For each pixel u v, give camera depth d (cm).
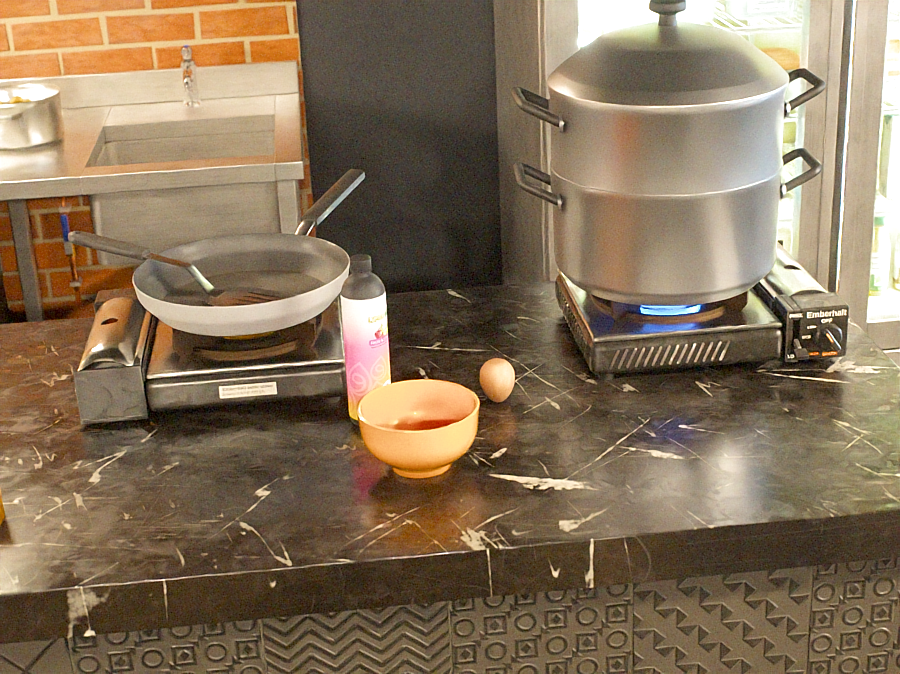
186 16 358.7
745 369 190.5
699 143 176.0
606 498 160.8
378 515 159.5
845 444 170.1
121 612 150.4
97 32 357.9
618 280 184.9
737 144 177.7
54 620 149.9
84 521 161.0
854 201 312.7
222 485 167.4
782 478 163.3
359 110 373.0
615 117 176.8
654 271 182.6
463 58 370.8
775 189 186.1
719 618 162.2
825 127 305.7
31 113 324.3
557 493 162.3
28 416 186.7
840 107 310.9
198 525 159.2
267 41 363.1
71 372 199.0
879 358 191.9
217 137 349.5
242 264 203.7
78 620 150.2
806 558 156.8
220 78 364.0
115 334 187.6
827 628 164.3
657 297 184.2
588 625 160.7
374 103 372.8
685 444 171.8
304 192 378.8
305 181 377.5
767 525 154.7
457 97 374.5
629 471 166.3
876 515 155.7
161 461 173.5
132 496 165.9
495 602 158.3
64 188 306.6
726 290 184.9
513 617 159.3
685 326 188.1
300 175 310.9
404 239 387.4
